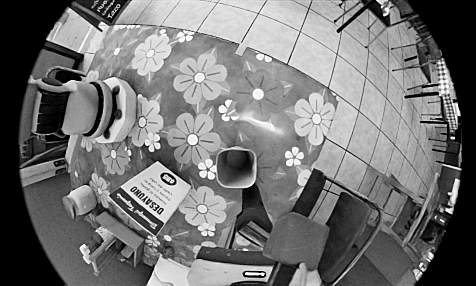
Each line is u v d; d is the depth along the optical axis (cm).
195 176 33.6
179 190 30.1
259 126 32.5
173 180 31.3
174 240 35.9
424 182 124.8
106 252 35.9
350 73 102.5
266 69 30.9
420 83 102.2
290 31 97.4
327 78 103.1
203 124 32.2
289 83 31.4
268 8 93.9
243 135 32.7
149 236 35.7
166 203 24.9
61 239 21.4
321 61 101.2
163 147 32.6
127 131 30.6
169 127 32.0
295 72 31.1
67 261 16.5
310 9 93.5
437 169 125.6
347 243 36.0
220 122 32.2
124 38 28.1
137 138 32.1
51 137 30.7
